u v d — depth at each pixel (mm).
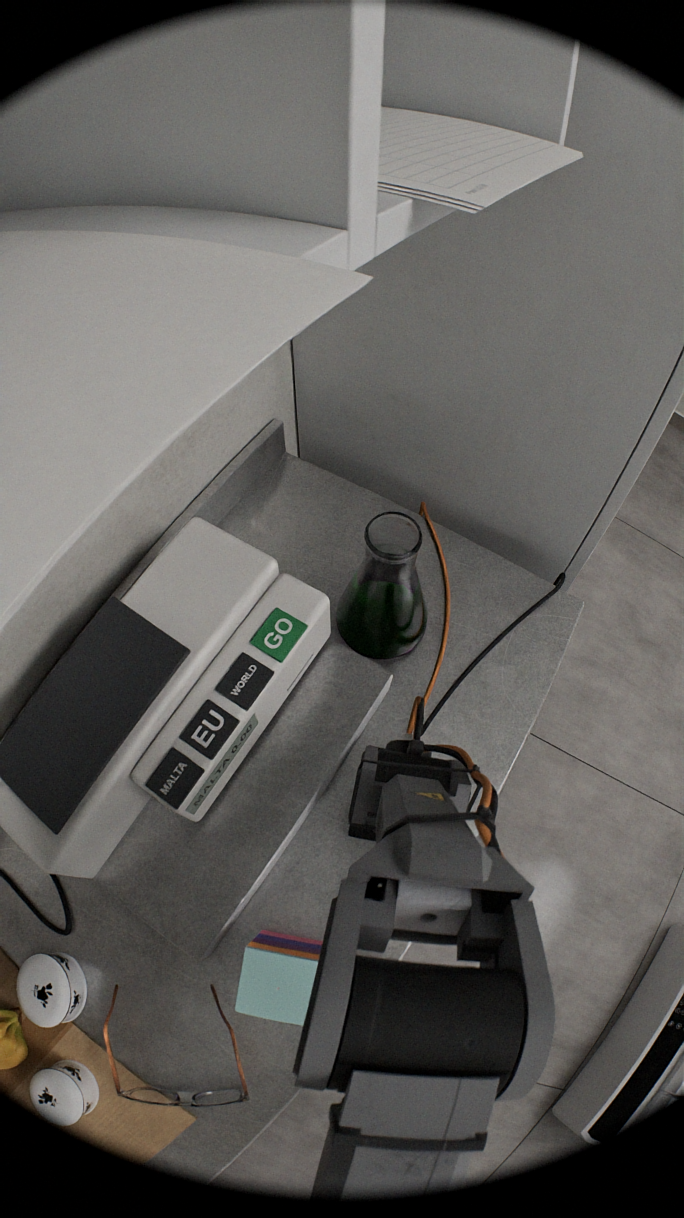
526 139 228
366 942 193
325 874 505
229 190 131
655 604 1695
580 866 1283
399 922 207
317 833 527
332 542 701
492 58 205
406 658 624
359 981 145
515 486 656
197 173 129
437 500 762
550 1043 121
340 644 582
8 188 163
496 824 1356
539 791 1398
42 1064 352
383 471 779
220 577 499
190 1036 404
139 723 429
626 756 1437
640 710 1508
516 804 1382
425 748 437
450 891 206
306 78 88
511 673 615
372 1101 110
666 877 1239
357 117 96
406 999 139
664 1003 892
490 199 144
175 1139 325
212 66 90
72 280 114
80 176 145
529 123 241
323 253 124
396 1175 89
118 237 128
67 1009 368
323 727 537
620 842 1309
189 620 477
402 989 143
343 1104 112
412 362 593
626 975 1097
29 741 402
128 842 471
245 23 74
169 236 129
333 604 657
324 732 535
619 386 462
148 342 95
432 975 151
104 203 154
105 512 527
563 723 1496
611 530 1846
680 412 2099
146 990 428
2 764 390
